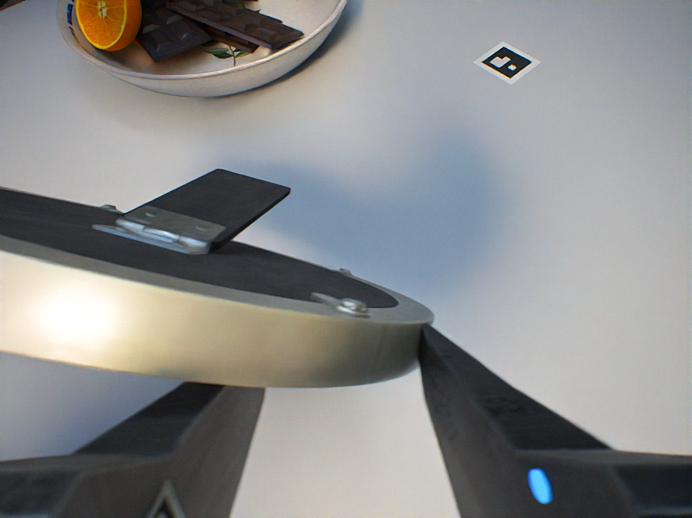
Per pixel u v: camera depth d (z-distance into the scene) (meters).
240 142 0.421
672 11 0.493
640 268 0.335
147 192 0.395
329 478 0.273
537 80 0.446
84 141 0.431
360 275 0.343
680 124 0.407
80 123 0.444
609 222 0.357
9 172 0.414
